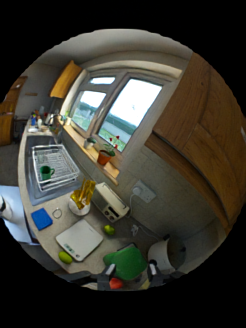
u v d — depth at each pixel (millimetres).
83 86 861
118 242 317
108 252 235
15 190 194
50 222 215
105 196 437
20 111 633
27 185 251
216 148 75
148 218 484
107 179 614
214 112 61
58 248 126
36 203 233
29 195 225
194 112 90
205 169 94
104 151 684
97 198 465
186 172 132
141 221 515
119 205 428
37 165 414
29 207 180
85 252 180
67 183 480
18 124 789
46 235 143
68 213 336
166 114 121
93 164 669
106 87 670
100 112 713
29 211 164
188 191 342
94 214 427
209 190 99
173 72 273
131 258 154
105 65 532
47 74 577
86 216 387
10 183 360
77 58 473
